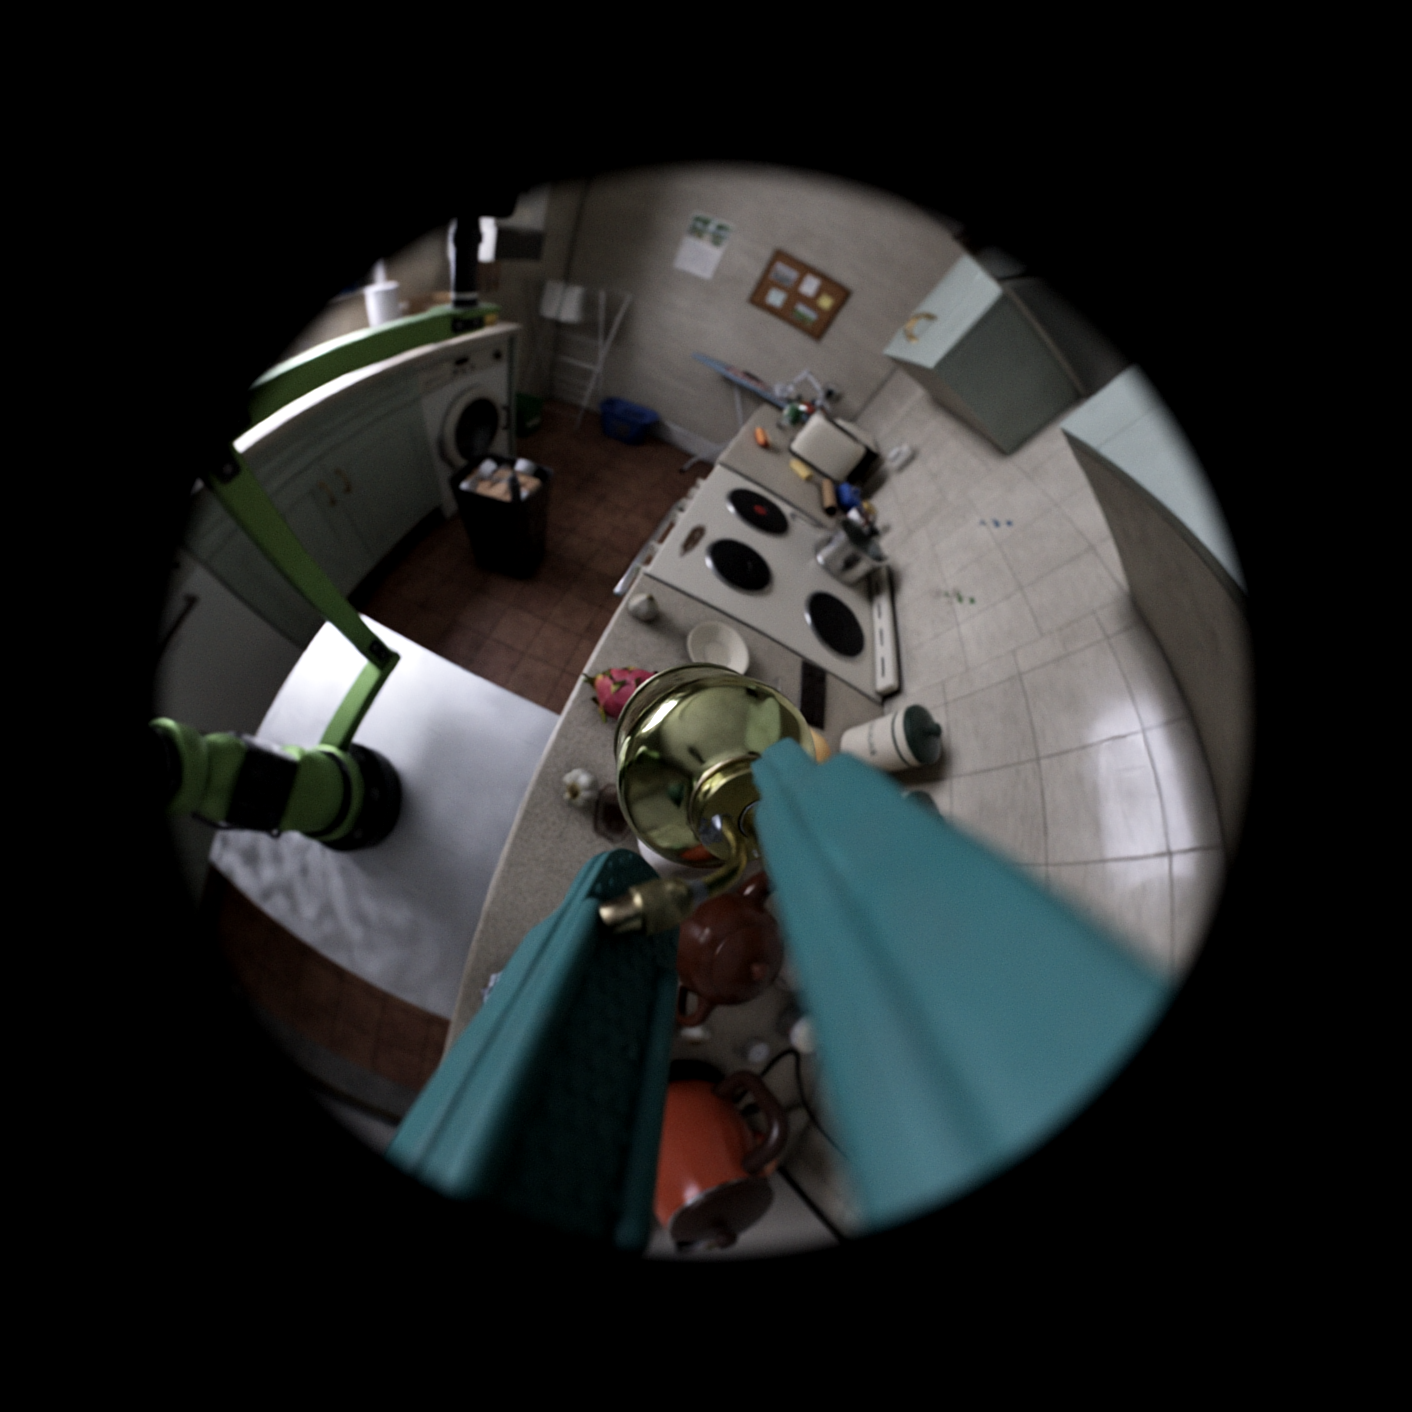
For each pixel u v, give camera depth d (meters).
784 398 1.492
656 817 0.099
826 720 0.568
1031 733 0.333
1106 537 0.242
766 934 0.283
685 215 0.605
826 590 0.723
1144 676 0.186
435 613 1.124
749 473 0.784
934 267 0.562
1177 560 0.074
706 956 0.264
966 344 0.289
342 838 0.269
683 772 0.095
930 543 0.673
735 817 0.087
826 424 0.839
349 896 0.271
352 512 0.671
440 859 0.359
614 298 1.145
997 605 0.446
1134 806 0.169
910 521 0.781
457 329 0.139
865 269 0.729
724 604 0.568
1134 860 0.149
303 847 0.254
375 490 0.721
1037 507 0.373
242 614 0.386
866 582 0.834
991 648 0.442
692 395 1.803
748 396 1.729
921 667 0.598
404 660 0.416
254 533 0.091
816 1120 0.251
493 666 1.179
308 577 0.163
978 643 0.472
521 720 0.478
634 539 1.691
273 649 0.545
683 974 0.268
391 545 0.955
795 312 1.100
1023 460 0.404
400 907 0.306
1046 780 0.290
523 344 1.228
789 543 0.732
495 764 0.440
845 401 1.563
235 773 0.105
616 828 0.371
